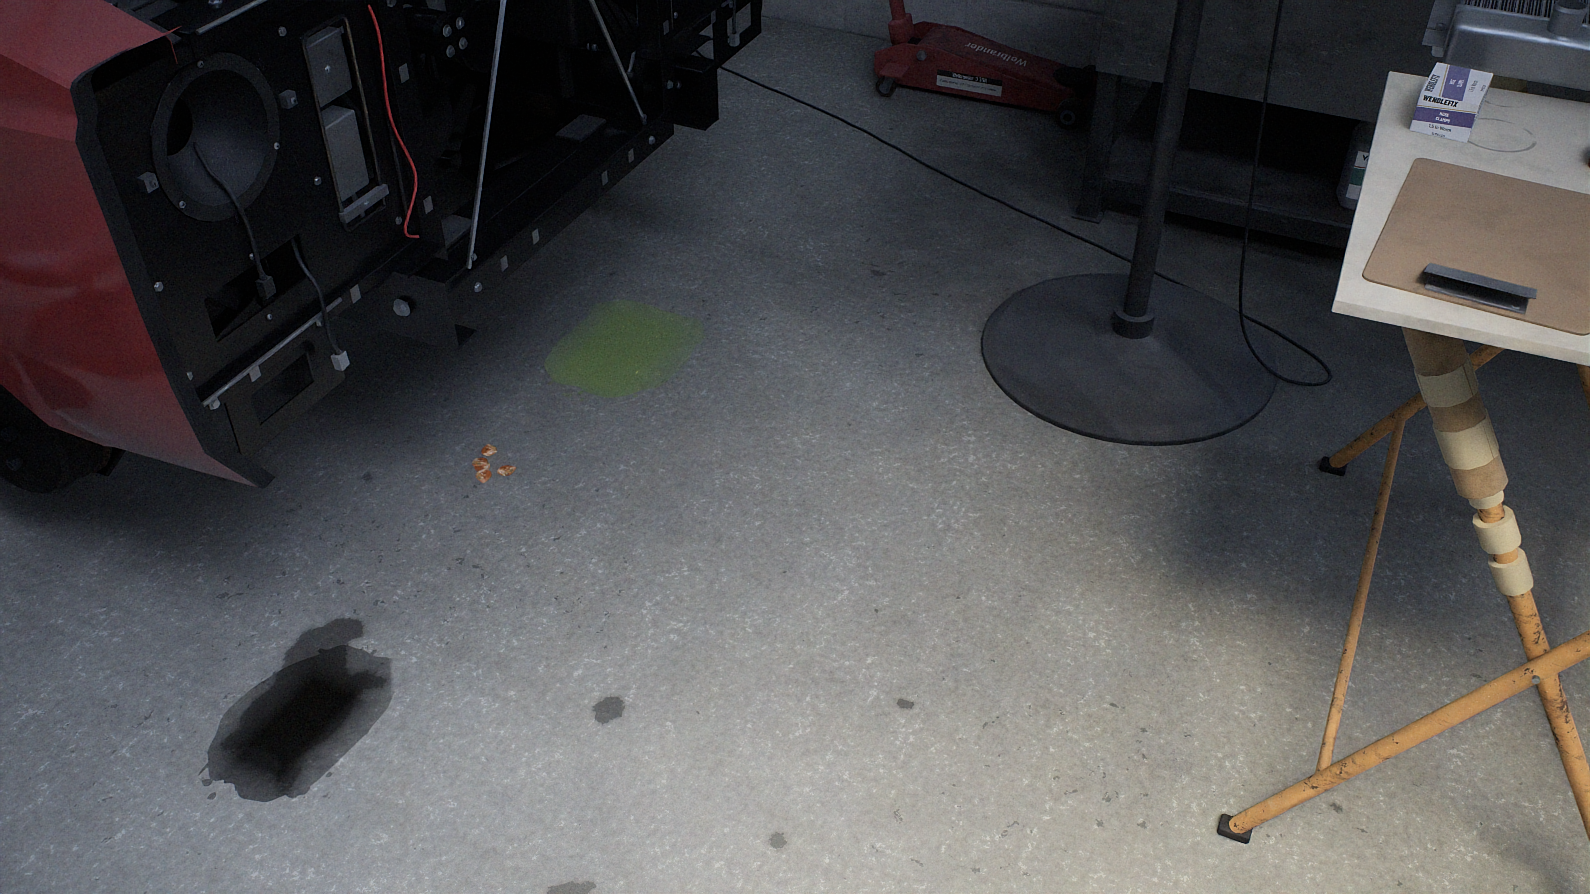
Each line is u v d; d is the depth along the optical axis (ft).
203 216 6.013
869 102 13.914
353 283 7.014
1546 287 4.985
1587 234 5.265
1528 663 5.977
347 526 9.135
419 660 8.245
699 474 9.544
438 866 7.170
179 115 6.274
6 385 6.434
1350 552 8.971
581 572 8.813
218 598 8.631
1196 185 11.766
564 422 9.978
